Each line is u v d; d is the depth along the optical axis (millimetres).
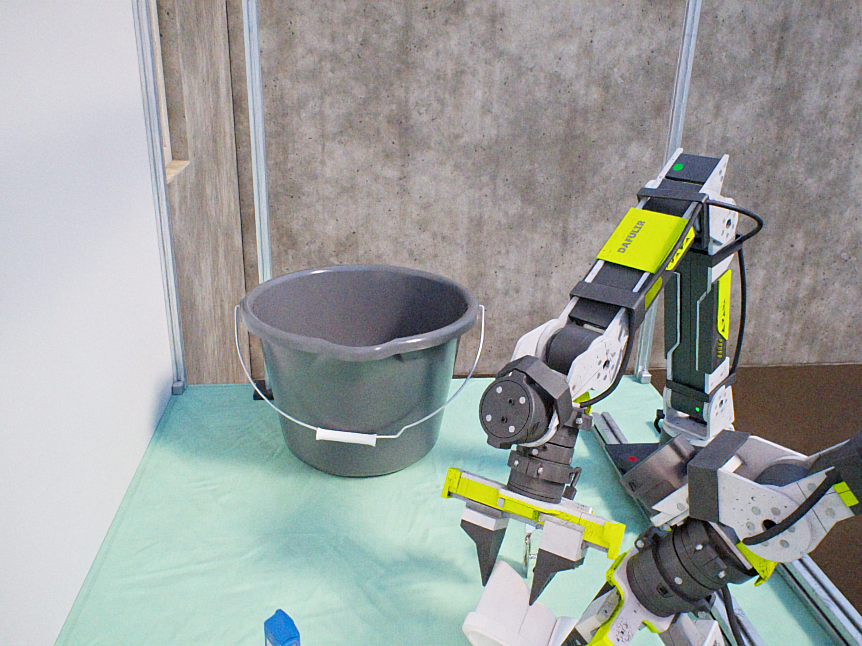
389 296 1267
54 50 820
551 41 2800
